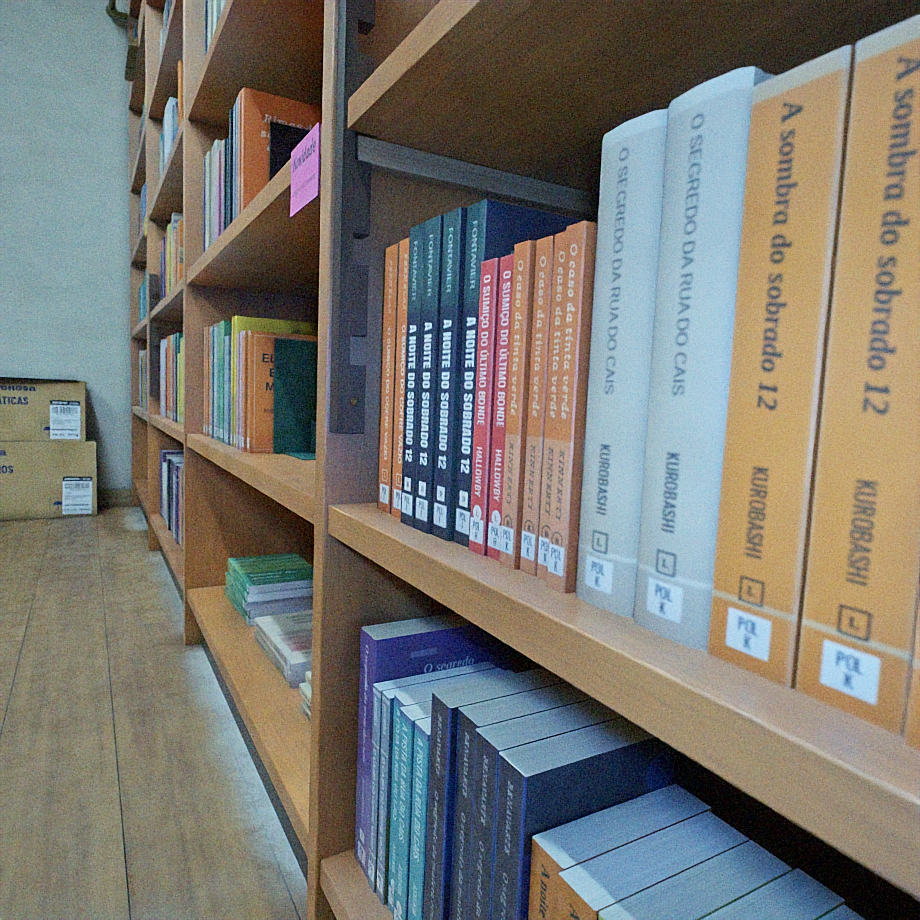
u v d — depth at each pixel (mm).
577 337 309
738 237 238
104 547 2129
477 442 395
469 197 585
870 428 198
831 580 209
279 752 748
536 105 449
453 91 434
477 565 369
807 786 185
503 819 371
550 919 342
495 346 380
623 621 284
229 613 1204
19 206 2581
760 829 516
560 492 321
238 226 849
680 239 256
